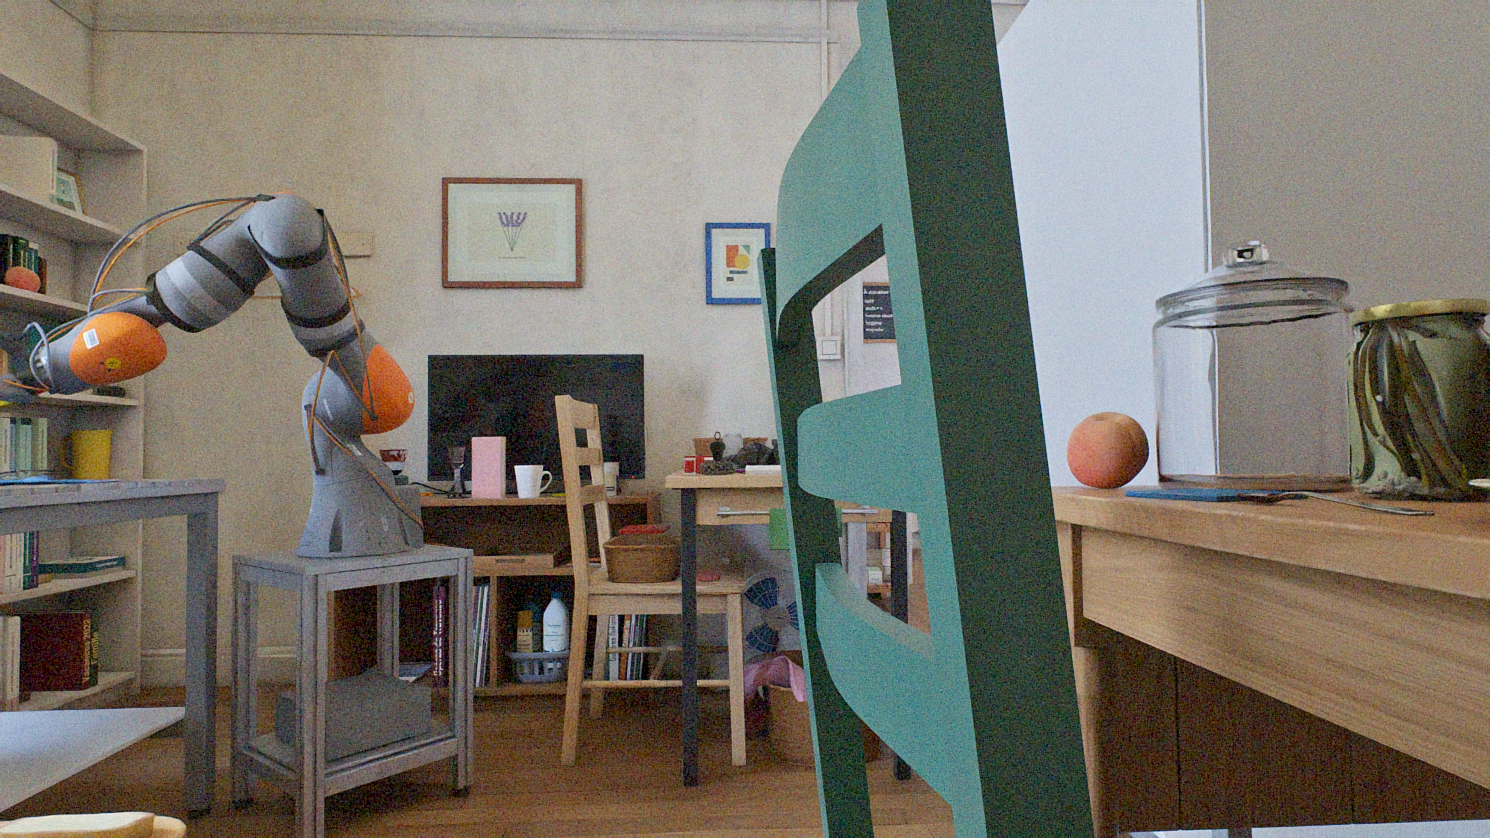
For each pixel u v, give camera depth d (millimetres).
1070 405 1440
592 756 2139
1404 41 1074
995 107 257
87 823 824
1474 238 1071
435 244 2946
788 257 443
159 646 2849
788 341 604
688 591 1952
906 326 273
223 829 1737
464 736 1906
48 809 1847
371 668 2742
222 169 2914
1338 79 1067
